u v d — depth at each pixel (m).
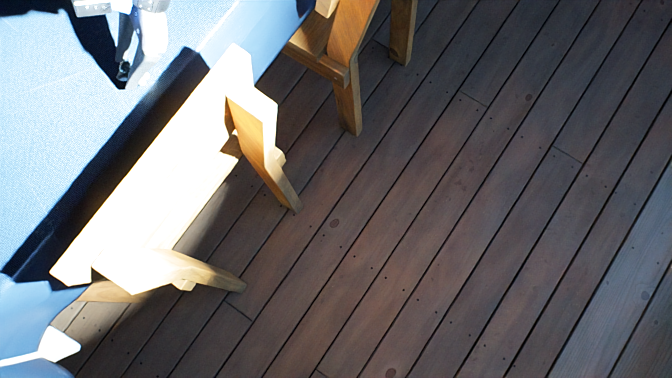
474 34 1.630
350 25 0.972
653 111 1.545
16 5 0.826
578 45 1.607
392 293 1.446
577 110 1.555
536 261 1.451
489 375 1.383
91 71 0.792
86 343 1.446
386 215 1.501
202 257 1.493
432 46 1.626
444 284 1.446
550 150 1.528
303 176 1.540
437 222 1.490
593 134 1.535
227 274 1.350
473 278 1.447
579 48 1.604
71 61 0.798
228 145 1.084
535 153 1.528
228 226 1.512
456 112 1.569
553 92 1.572
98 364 1.432
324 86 1.608
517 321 1.414
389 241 1.482
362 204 1.512
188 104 0.664
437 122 1.564
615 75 1.577
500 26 1.645
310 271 1.470
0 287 0.714
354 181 1.529
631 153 1.516
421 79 1.600
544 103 1.565
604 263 1.442
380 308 1.437
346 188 1.531
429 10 1.657
